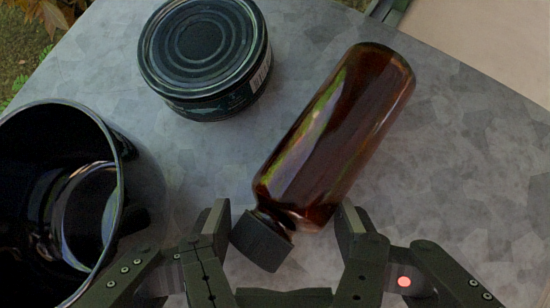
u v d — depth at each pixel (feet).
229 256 0.580
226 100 0.592
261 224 0.467
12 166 0.525
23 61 5.400
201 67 0.596
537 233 0.511
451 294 0.292
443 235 0.537
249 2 0.612
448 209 0.549
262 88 0.658
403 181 0.575
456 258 0.523
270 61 0.654
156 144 0.670
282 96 0.661
